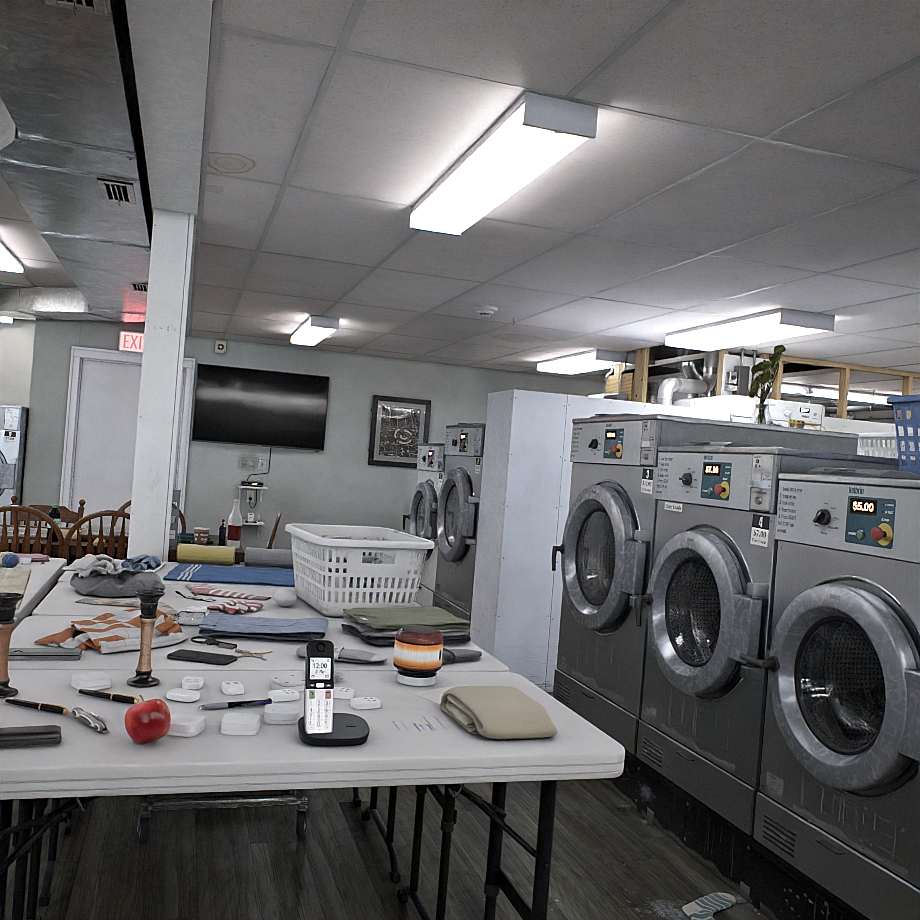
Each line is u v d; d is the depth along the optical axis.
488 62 2.193
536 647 5.406
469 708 1.749
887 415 9.910
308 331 6.825
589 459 4.197
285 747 1.547
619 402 5.536
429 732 1.694
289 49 2.210
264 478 8.609
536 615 5.401
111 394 8.214
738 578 2.998
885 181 2.816
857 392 8.690
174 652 2.135
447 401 9.136
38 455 8.016
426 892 2.820
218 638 2.366
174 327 3.832
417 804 2.645
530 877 2.978
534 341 7.012
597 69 2.181
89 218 3.914
